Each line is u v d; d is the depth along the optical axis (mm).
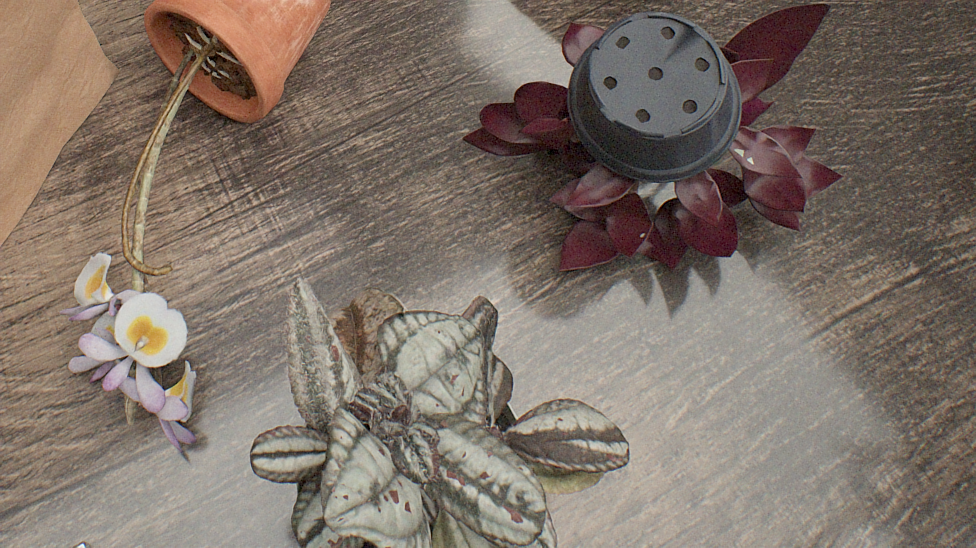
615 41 486
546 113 590
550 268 576
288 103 659
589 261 564
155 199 610
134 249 540
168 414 481
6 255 586
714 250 537
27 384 534
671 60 473
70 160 630
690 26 474
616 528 482
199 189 615
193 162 628
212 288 570
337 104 658
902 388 527
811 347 542
